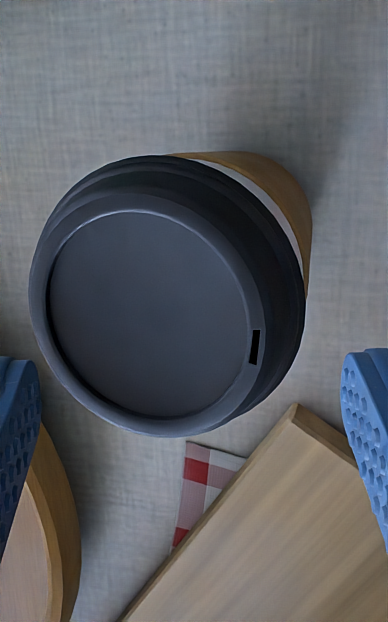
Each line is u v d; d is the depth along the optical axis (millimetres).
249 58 225
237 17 222
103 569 316
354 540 254
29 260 274
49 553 272
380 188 226
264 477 256
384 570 254
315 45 218
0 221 272
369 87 217
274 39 221
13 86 252
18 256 275
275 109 228
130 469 293
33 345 287
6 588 302
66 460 301
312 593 267
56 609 283
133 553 308
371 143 223
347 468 245
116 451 292
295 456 250
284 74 223
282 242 142
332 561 260
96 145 250
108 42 237
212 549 274
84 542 314
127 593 316
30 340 286
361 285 239
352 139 224
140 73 237
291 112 227
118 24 234
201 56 229
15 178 264
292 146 230
